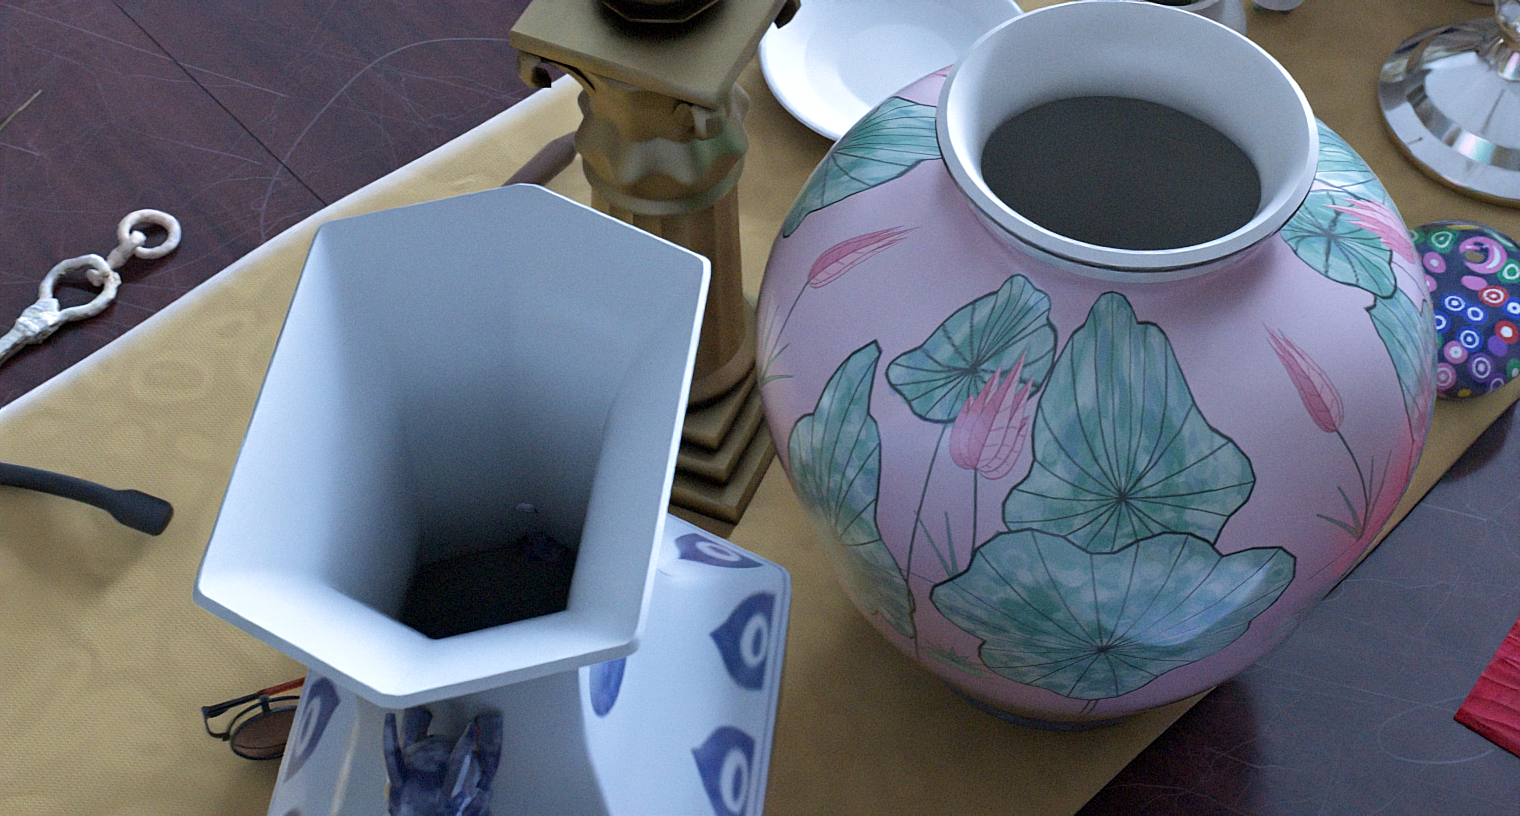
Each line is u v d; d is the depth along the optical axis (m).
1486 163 0.911
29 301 0.832
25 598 0.732
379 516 0.449
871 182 0.643
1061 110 0.741
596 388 0.462
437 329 0.463
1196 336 0.598
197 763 0.693
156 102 0.915
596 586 0.412
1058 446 0.583
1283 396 0.594
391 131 0.912
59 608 0.731
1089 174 0.755
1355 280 0.623
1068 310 0.598
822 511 0.625
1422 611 0.768
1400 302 0.629
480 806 0.427
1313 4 0.999
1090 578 0.587
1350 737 0.730
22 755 0.689
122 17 0.951
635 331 0.459
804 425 0.621
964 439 0.588
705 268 0.459
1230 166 0.739
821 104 0.921
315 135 0.907
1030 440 0.584
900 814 0.697
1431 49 0.948
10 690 0.706
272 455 0.421
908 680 0.735
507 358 0.468
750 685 0.527
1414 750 0.727
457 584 0.585
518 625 0.408
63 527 0.755
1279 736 0.729
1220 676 0.652
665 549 0.541
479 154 0.901
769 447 0.791
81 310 0.824
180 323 0.825
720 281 0.759
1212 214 0.750
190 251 0.856
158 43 0.941
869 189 0.641
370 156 0.901
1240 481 0.586
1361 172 0.663
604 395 0.461
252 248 0.860
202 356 0.815
